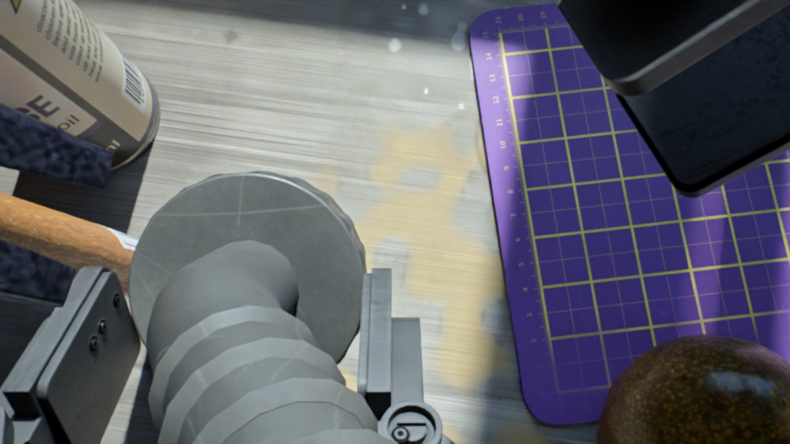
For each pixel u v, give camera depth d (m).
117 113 0.279
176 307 0.106
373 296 0.141
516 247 0.303
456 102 0.322
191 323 0.100
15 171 0.314
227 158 0.316
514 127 0.316
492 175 0.310
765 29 0.120
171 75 0.325
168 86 0.324
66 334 0.131
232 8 0.333
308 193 0.157
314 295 0.159
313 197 0.157
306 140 0.318
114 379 0.150
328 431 0.069
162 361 0.094
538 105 0.318
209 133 0.318
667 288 0.299
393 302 0.300
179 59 0.327
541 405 0.287
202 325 0.095
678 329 0.295
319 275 0.158
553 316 0.296
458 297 0.301
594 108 0.318
